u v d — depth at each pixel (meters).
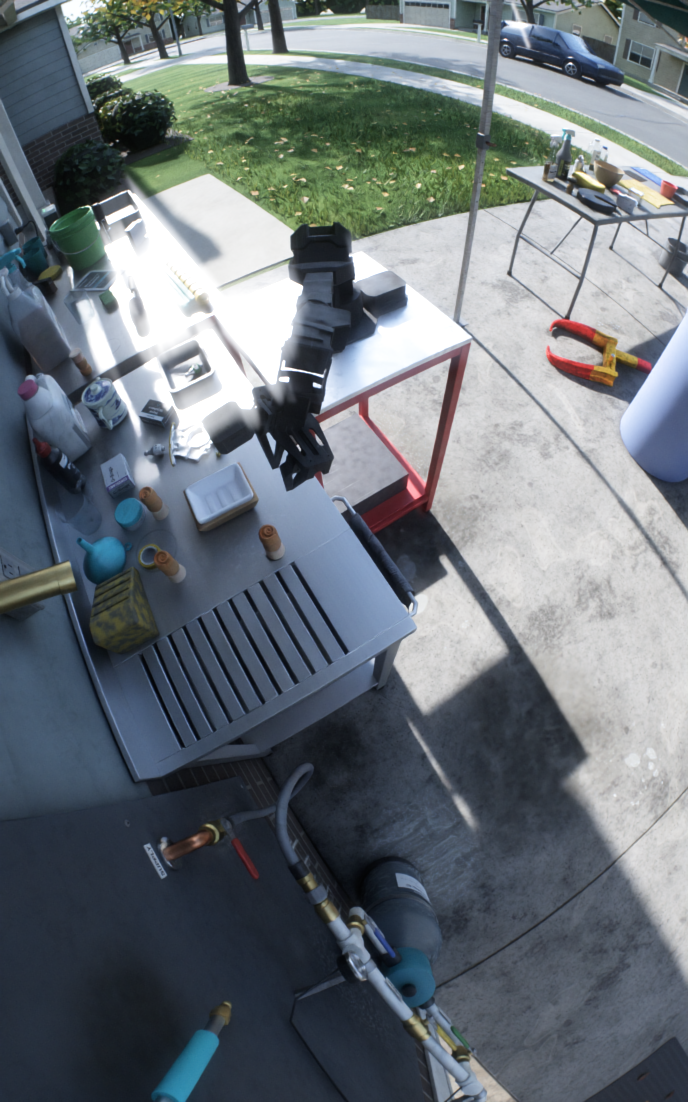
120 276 1.229
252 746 1.259
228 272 2.499
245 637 0.766
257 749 1.294
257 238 2.654
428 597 1.664
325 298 0.526
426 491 1.654
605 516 1.751
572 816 1.326
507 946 1.160
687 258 2.309
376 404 2.010
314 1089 0.320
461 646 1.589
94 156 2.766
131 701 0.729
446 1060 0.430
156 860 0.484
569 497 1.791
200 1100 0.196
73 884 0.318
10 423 0.817
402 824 1.369
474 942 1.178
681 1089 0.606
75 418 0.885
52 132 2.985
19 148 2.206
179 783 0.761
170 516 0.862
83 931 0.281
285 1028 0.409
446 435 1.328
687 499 1.763
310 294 0.533
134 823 0.500
